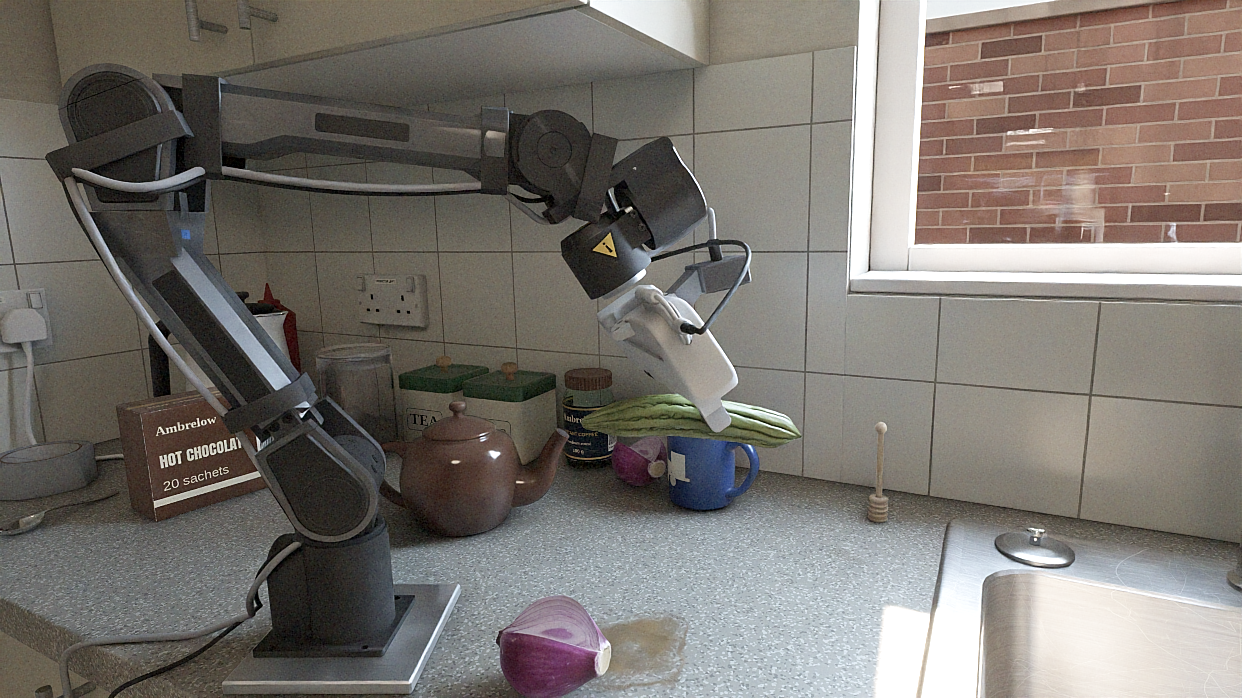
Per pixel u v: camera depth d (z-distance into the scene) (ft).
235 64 2.719
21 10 3.250
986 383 2.537
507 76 2.955
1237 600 1.919
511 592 2.058
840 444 2.831
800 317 2.824
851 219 2.692
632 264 1.756
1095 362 2.366
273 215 4.283
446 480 2.336
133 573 2.224
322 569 1.694
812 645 1.770
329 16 2.440
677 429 1.887
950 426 2.620
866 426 2.769
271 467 1.586
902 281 2.641
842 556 2.235
